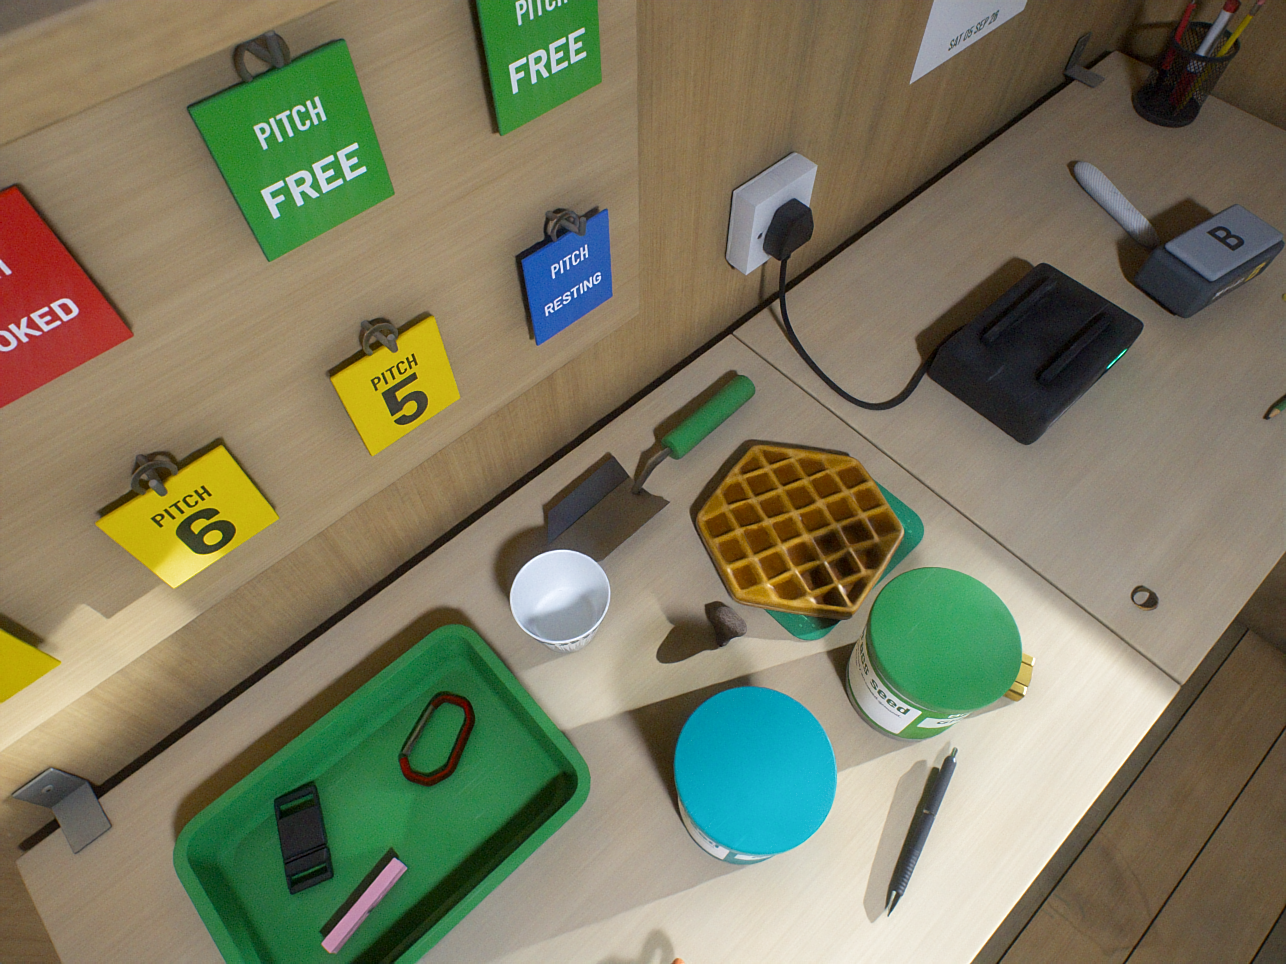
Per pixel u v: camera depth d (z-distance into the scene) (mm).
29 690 544
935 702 573
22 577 482
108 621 553
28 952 776
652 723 690
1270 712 1567
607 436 842
